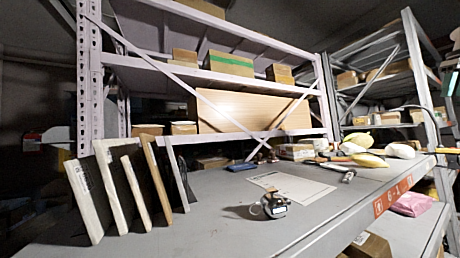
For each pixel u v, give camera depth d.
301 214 0.247
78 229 0.237
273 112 1.063
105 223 0.231
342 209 0.255
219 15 0.912
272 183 0.399
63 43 1.779
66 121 1.955
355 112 1.536
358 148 0.766
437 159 0.657
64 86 1.951
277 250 0.175
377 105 1.801
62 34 1.631
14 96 1.730
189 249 0.184
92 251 0.190
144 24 0.790
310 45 2.115
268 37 0.955
